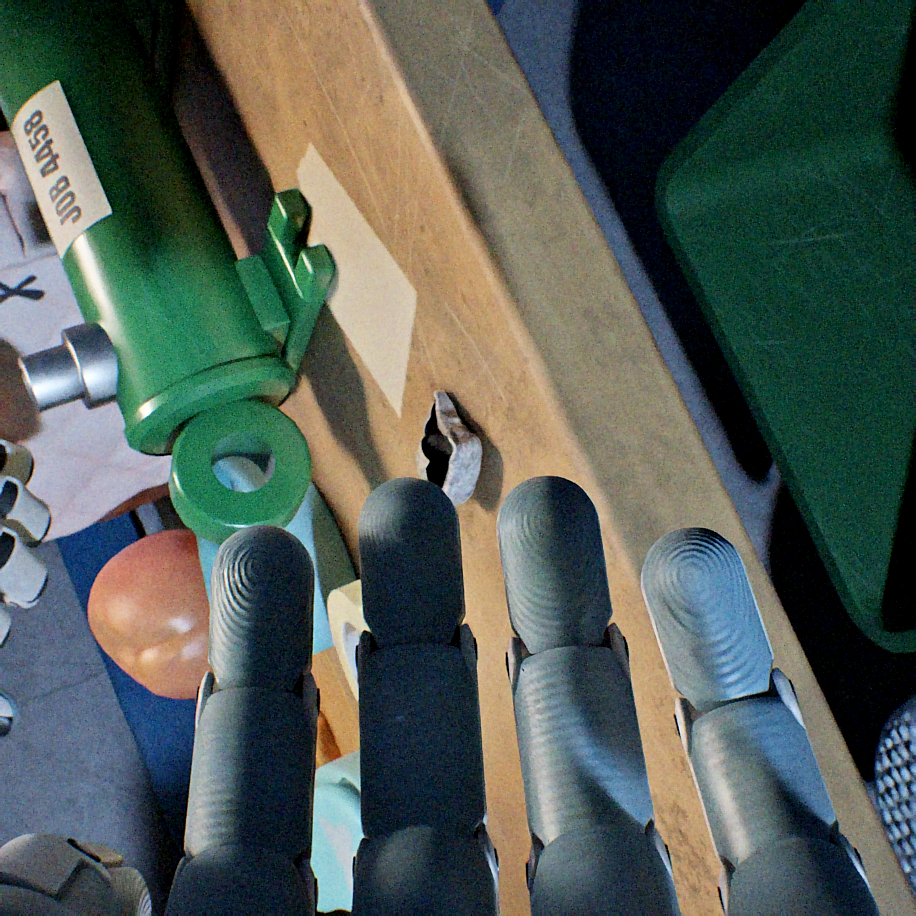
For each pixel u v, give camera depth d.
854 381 0.761
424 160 0.252
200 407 0.332
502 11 1.021
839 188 0.799
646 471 0.241
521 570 0.151
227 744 0.146
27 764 0.753
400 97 0.252
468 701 0.155
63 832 0.748
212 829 0.140
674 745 0.242
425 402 0.299
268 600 0.153
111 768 0.768
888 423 0.760
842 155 0.799
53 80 0.344
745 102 0.658
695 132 0.702
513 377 0.250
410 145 0.255
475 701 0.157
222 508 0.329
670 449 0.244
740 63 1.083
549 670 0.147
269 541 0.156
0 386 0.489
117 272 0.332
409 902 0.130
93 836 0.753
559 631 0.149
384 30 0.252
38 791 0.751
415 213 0.265
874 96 0.731
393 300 0.294
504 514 0.153
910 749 0.686
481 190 0.248
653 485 0.241
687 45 1.071
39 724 0.762
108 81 0.346
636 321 0.250
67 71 0.344
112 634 0.521
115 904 0.122
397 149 0.262
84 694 0.775
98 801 0.760
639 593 0.235
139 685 0.747
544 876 0.133
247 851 0.137
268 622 0.153
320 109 0.294
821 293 0.772
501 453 0.269
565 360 0.242
